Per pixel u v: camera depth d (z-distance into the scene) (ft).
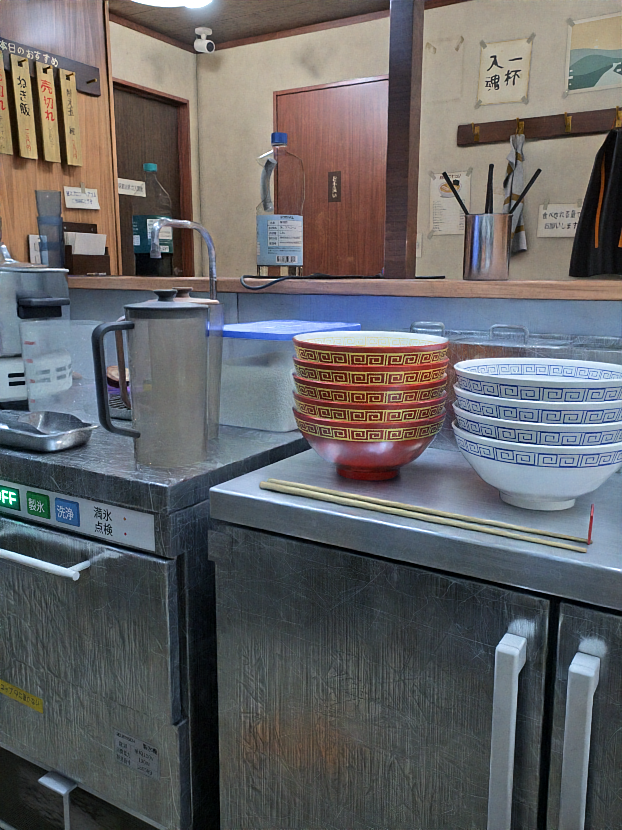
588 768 2.346
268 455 3.642
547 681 2.407
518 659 2.301
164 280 5.391
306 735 2.939
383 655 2.684
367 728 2.775
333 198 13.162
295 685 2.927
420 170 12.237
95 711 3.535
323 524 2.719
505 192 11.443
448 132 11.893
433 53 11.821
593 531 2.506
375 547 2.616
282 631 2.918
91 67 8.366
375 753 2.774
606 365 2.895
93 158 8.580
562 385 2.431
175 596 3.155
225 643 3.092
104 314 5.864
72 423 3.779
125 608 3.255
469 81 11.594
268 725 3.038
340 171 13.005
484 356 3.440
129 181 13.350
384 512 2.677
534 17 10.961
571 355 3.234
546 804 2.610
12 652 3.761
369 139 12.624
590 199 10.748
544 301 4.055
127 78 12.811
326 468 3.288
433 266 12.384
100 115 8.608
